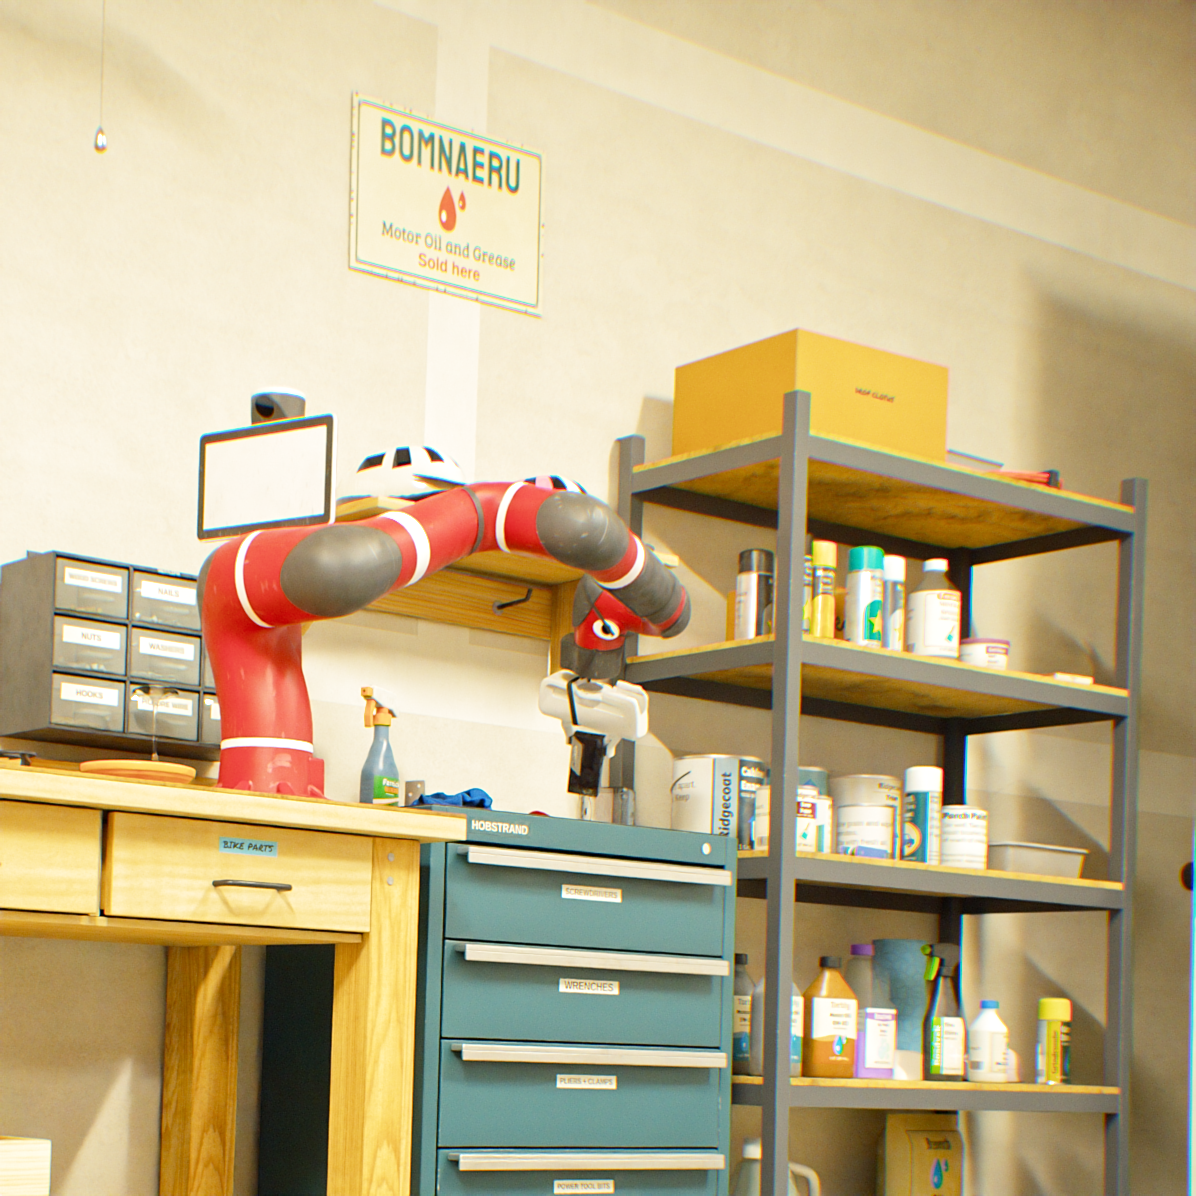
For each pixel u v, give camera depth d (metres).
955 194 5.171
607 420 4.560
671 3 4.667
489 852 3.715
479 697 4.360
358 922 3.461
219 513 3.547
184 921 3.502
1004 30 5.267
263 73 4.086
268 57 4.093
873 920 5.002
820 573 4.375
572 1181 3.854
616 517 3.551
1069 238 5.403
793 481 4.191
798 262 4.880
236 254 4.047
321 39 4.161
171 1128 3.883
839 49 4.953
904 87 5.073
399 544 3.357
